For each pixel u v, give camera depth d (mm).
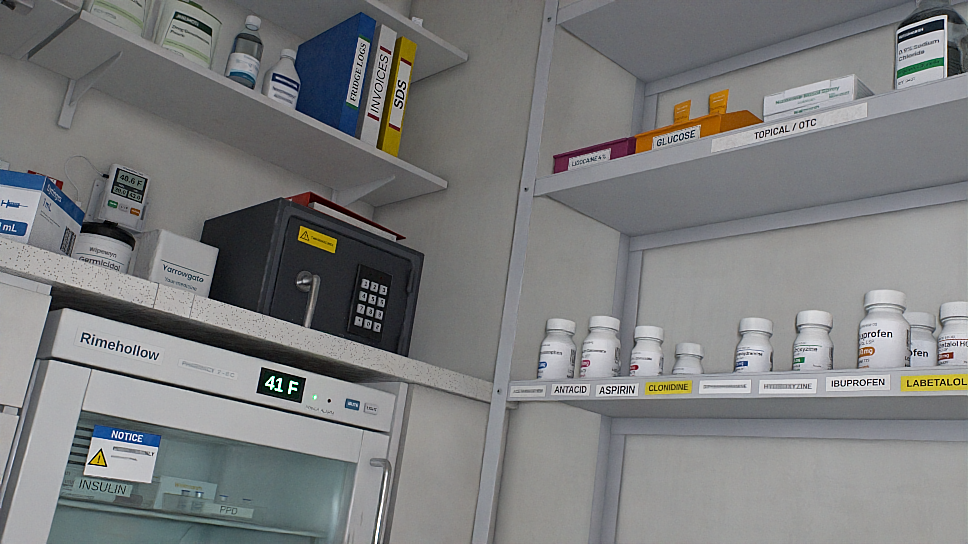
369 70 2133
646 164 1381
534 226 1972
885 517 1285
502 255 2019
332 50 2162
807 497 1373
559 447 1746
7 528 1216
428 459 1709
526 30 2187
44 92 1893
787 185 1429
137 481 1344
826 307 1438
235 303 1859
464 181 2192
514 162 2080
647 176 1470
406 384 1715
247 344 1549
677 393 1225
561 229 1910
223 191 2145
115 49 1764
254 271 1840
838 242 1455
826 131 1243
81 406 1297
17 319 1250
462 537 1745
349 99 2064
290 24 2267
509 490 1806
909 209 1387
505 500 1806
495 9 2301
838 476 1349
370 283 1970
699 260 1637
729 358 1536
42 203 1318
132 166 2003
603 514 1622
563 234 1901
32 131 1869
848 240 1443
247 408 1470
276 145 2115
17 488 1229
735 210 1555
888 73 1476
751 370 1206
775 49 1638
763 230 1549
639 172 1459
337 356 1569
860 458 1333
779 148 1311
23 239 1292
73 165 1918
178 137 2083
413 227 2287
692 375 1216
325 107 2107
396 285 2029
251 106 1928
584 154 1511
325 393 1571
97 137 1958
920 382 1003
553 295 1872
